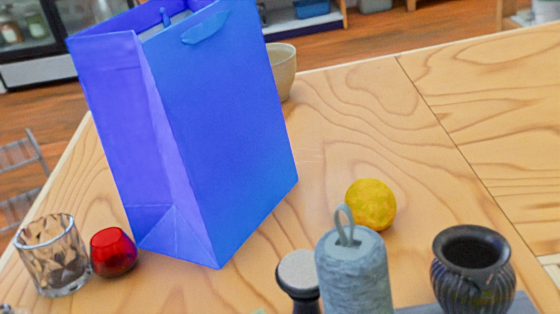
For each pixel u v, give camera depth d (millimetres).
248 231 902
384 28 4646
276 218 936
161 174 852
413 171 985
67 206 1089
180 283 840
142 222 905
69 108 4320
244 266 846
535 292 716
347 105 1254
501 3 3643
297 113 1264
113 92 798
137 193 876
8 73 4703
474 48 1399
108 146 840
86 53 770
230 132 845
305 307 675
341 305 557
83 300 849
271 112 934
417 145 1057
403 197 925
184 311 789
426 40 4250
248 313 763
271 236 897
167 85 732
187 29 756
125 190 877
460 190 916
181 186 819
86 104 4334
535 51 1320
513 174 930
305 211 938
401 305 730
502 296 638
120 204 1061
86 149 1291
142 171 855
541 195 874
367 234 567
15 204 3199
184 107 761
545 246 781
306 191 989
